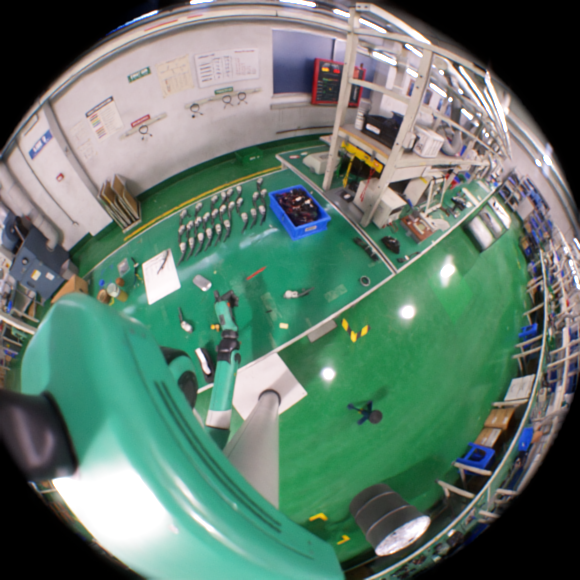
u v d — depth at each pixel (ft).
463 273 6.298
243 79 4.850
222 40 2.355
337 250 3.398
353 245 3.448
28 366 0.174
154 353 0.381
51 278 5.083
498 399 3.885
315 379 4.988
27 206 2.320
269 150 9.310
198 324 2.899
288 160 4.585
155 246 3.500
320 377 5.005
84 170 4.296
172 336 2.819
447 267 6.381
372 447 4.116
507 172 8.771
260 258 3.331
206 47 2.481
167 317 2.936
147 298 3.065
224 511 0.170
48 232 4.262
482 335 5.170
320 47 3.675
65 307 0.242
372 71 5.290
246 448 0.869
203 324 2.900
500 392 3.993
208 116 6.072
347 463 3.973
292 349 5.308
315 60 4.360
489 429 3.104
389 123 1.979
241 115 6.793
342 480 3.740
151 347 0.384
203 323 2.906
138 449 0.172
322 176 4.286
